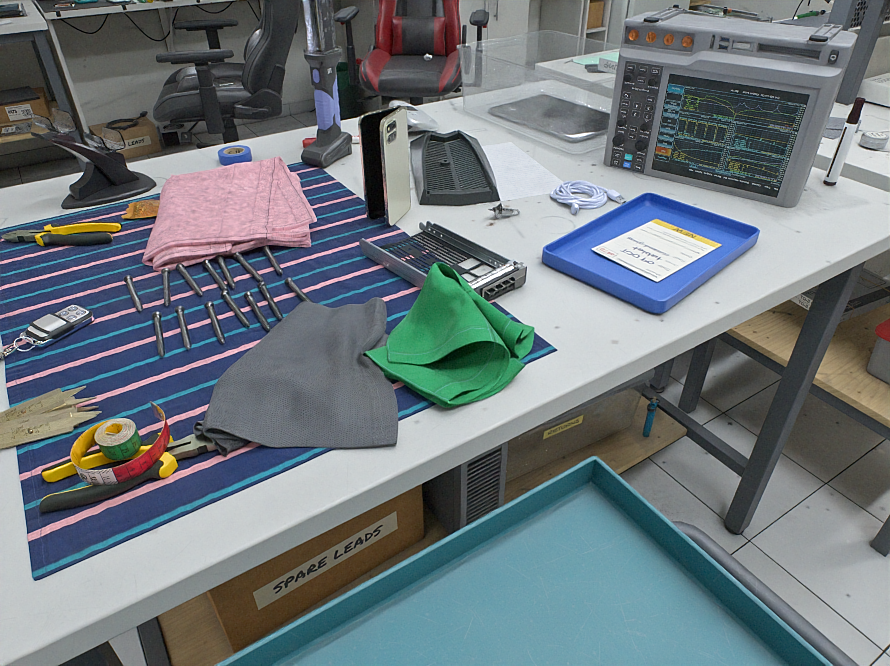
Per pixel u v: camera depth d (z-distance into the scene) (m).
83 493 0.510
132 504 0.518
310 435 0.576
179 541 0.491
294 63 3.791
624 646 0.438
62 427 0.582
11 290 0.787
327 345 0.676
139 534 0.495
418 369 0.631
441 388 0.605
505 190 1.023
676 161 1.029
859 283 1.502
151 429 0.588
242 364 0.634
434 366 0.647
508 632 0.447
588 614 0.457
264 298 0.767
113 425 0.544
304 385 0.605
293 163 1.122
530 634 0.445
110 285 0.794
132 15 3.229
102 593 0.456
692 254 0.839
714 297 0.764
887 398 1.325
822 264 0.826
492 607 0.462
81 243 0.874
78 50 3.178
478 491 1.126
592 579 0.480
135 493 0.528
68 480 0.539
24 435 0.574
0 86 3.078
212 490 0.530
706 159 0.999
